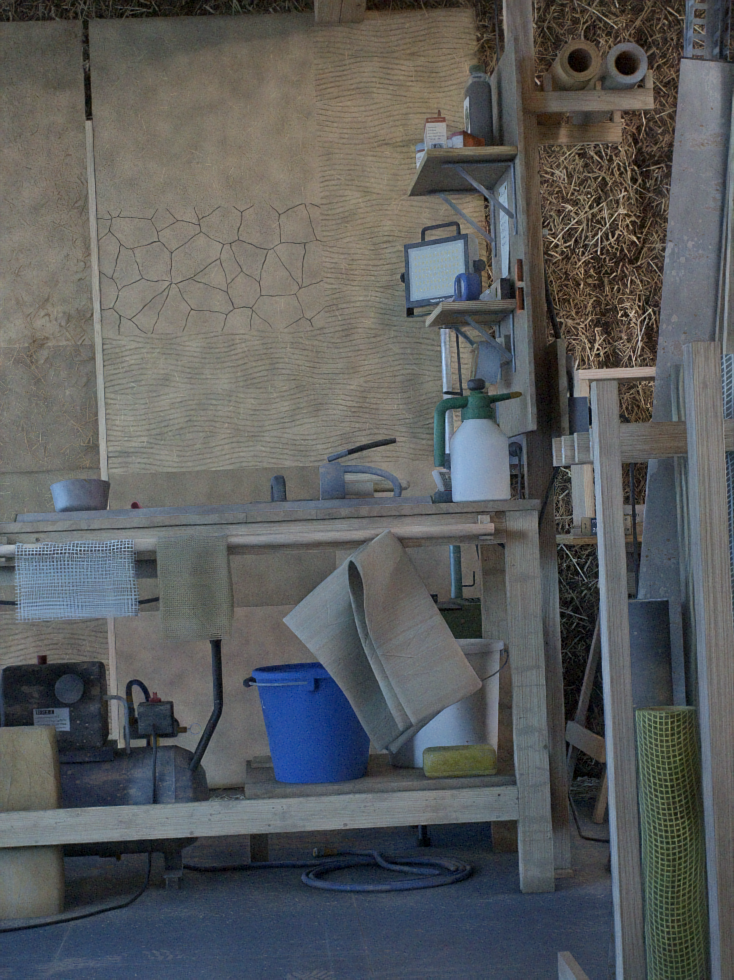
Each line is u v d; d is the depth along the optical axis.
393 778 4.546
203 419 5.955
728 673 2.160
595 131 4.954
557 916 4.195
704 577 2.160
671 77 6.046
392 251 5.994
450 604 5.299
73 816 4.411
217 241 5.964
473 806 4.458
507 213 4.567
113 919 4.375
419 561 5.985
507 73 4.612
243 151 5.974
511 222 4.658
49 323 5.958
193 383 5.959
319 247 5.983
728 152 3.281
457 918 4.221
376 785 4.469
